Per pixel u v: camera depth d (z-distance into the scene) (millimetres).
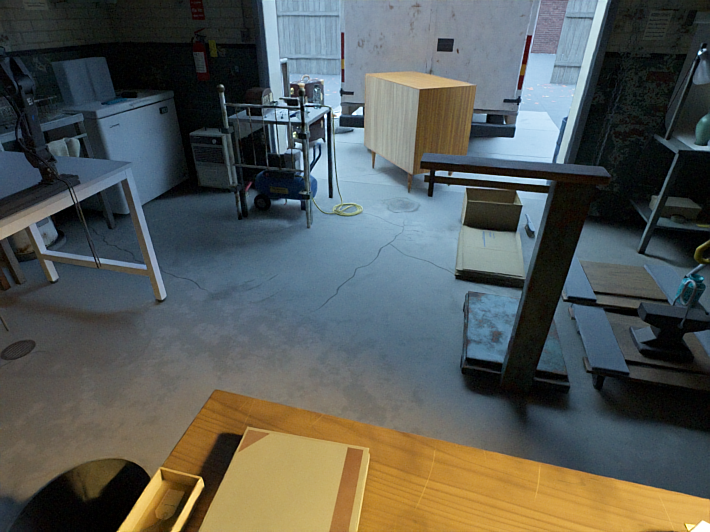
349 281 2601
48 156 1638
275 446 636
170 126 3728
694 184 3123
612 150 3153
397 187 3991
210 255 2877
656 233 3170
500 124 4404
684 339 1946
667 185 2637
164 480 612
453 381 1898
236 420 707
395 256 2867
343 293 2491
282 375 1929
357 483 586
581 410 1758
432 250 2939
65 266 2751
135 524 558
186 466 634
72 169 1928
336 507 557
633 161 3153
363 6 4149
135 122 3320
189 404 1785
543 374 1835
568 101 7907
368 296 2465
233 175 3172
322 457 620
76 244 3012
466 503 587
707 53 2338
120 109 3151
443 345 2103
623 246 2992
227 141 3037
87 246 2987
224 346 2095
